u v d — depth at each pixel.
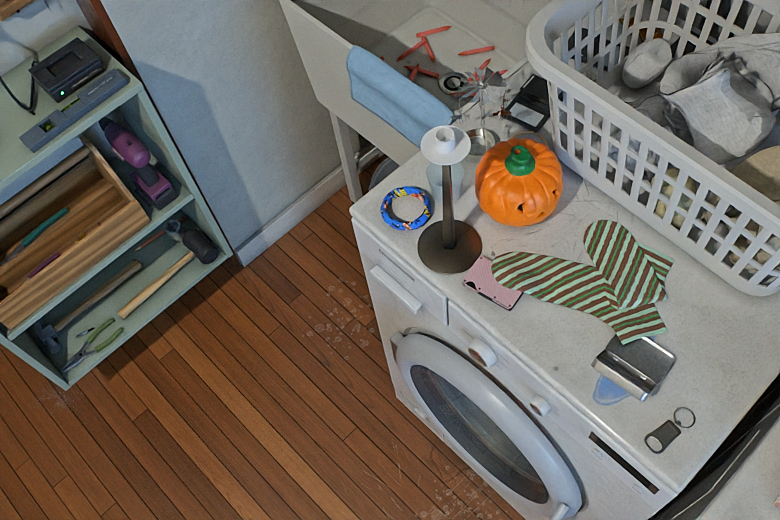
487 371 1.308
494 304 1.137
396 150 1.778
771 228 0.897
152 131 1.597
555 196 1.138
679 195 1.043
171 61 1.625
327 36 1.592
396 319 1.493
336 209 2.418
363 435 2.071
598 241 1.176
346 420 2.093
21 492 2.034
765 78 1.146
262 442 2.073
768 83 1.145
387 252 1.226
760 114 1.004
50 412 2.140
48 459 2.075
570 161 1.216
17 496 2.029
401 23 2.025
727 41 1.141
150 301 1.962
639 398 1.014
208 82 1.746
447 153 0.950
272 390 2.143
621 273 1.139
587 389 1.069
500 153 1.139
